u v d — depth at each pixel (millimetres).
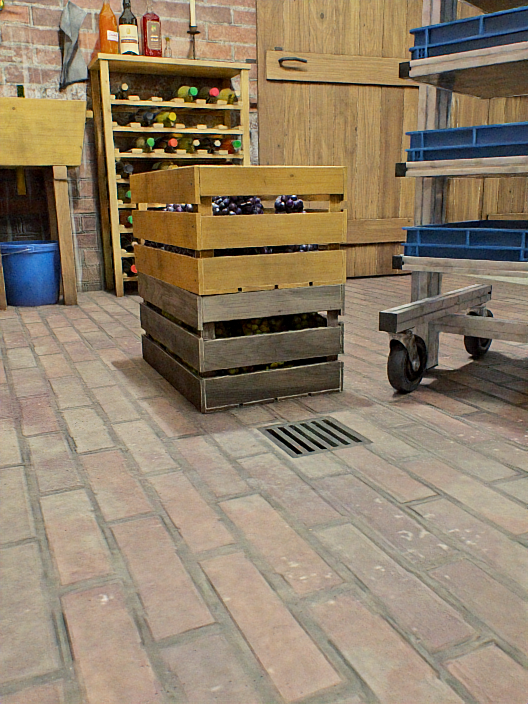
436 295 1501
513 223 1525
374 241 3260
